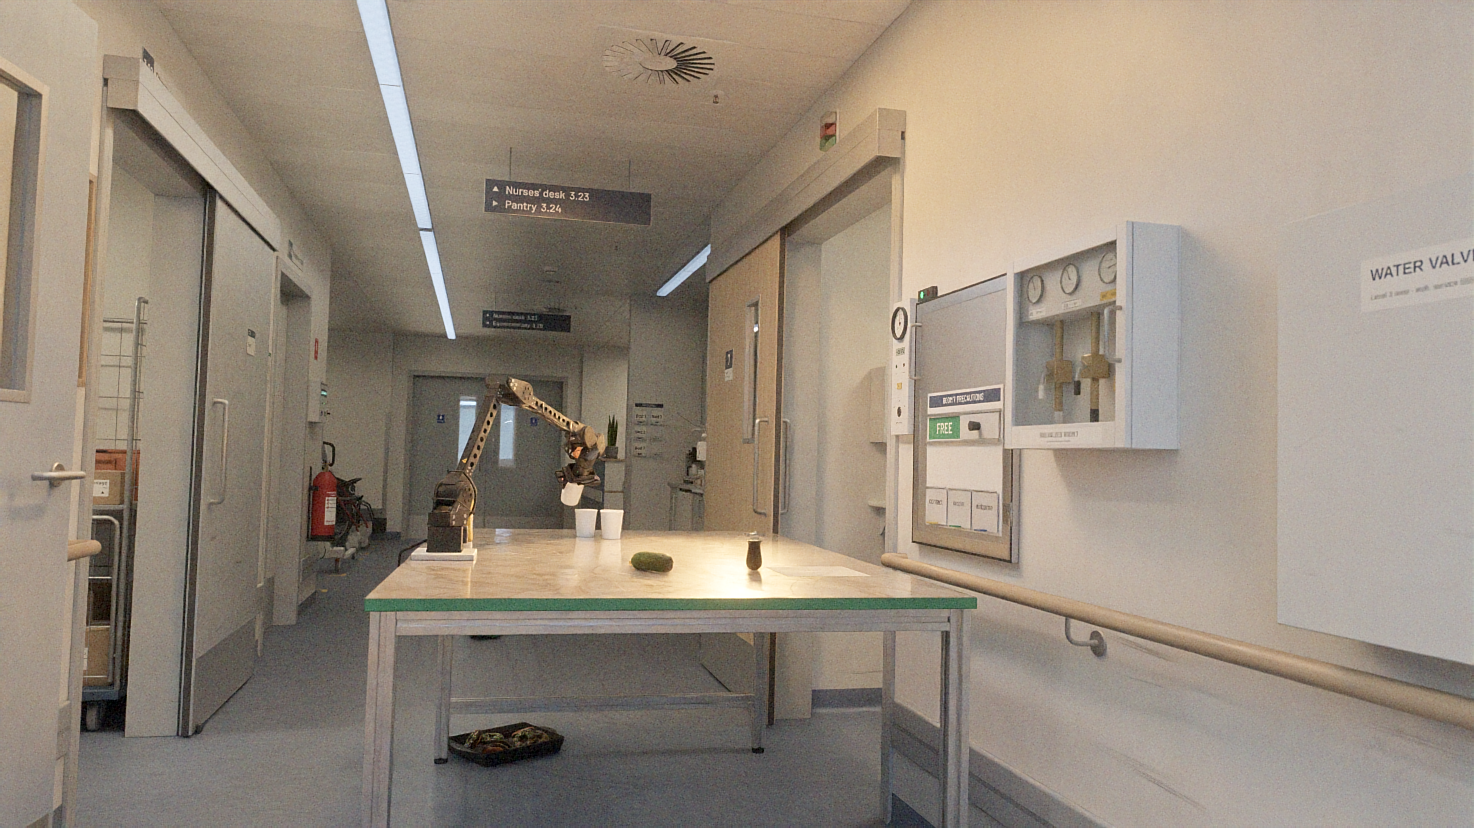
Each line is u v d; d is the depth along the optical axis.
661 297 9.117
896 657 3.115
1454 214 1.225
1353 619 1.344
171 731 3.844
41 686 2.170
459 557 2.578
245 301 4.417
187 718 3.809
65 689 2.814
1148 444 1.872
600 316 10.509
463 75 3.898
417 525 12.749
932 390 2.887
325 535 6.709
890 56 3.344
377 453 12.444
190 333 3.915
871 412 4.572
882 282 4.635
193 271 3.926
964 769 2.119
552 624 1.965
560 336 12.376
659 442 9.056
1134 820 1.978
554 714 4.313
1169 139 1.952
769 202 4.362
